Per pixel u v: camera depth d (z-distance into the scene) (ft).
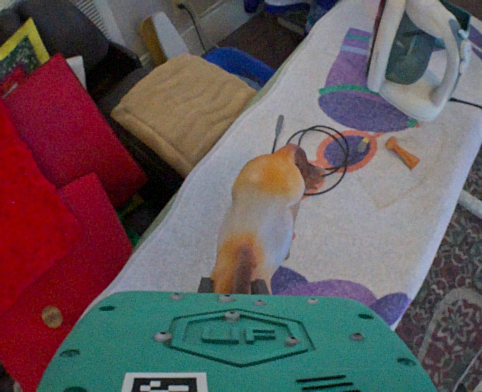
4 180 1.813
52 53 2.926
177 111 2.860
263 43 6.541
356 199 1.968
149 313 0.380
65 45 2.955
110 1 4.529
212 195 2.061
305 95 2.286
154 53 5.526
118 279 1.906
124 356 0.278
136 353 0.285
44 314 2.160
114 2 4.590
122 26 4.977
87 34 3.061
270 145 2.158
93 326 0.339
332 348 0.310
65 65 2.341
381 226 1.891
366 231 1.889
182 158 2.786
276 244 0.861
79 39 3.022
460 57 1.668
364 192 1.980
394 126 2.134
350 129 2.153
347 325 0.369
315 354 0.296
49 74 2.271
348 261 1.834
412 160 1.950
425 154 2.037
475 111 2.107
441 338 4.165
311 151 2.116
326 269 1.830
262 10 6.954
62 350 0.284
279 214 0.868
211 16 6.084
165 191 3.434
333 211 1.954
